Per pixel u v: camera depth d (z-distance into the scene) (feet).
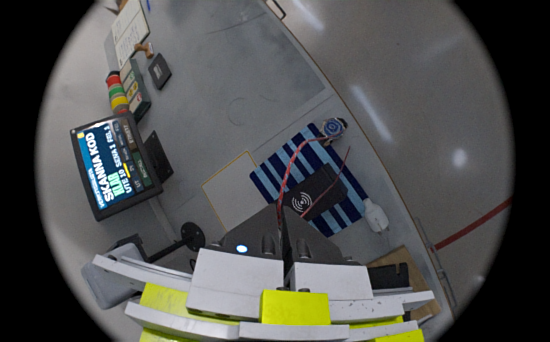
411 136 3.698
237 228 0.418
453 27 3.011
